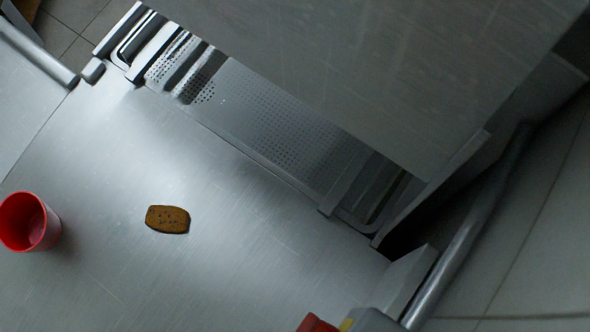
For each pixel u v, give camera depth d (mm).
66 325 813
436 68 297
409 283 592
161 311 823
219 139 939
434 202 851
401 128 400
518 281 299
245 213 870
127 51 954
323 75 406
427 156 413
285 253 851
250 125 1018
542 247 295
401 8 268
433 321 438
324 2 311
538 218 337
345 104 429
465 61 272
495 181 462
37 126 918
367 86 375
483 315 322
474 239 450
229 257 849
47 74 950
